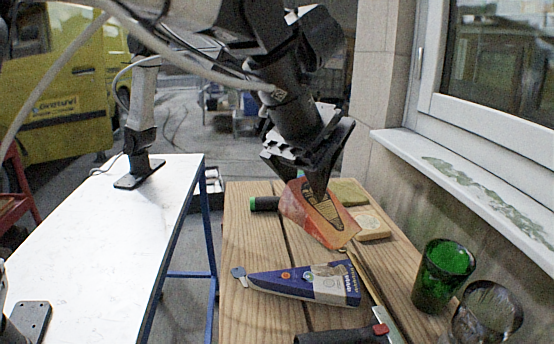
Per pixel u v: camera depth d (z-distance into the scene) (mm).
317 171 297
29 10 1869
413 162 488
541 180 287
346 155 943
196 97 7135
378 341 288
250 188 711
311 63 292
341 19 4769
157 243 442
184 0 172
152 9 167
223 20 192
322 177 345
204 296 1184
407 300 369
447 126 505
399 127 677
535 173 298
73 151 1736
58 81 1485
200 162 804
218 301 1152
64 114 1599
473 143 434
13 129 144
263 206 594
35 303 257
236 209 611
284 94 266
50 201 1800
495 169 382
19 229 916
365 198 659
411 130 647
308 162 300
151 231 472
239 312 350
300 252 482
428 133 572
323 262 458
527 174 313
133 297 324
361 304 368
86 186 613
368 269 450
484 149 406
